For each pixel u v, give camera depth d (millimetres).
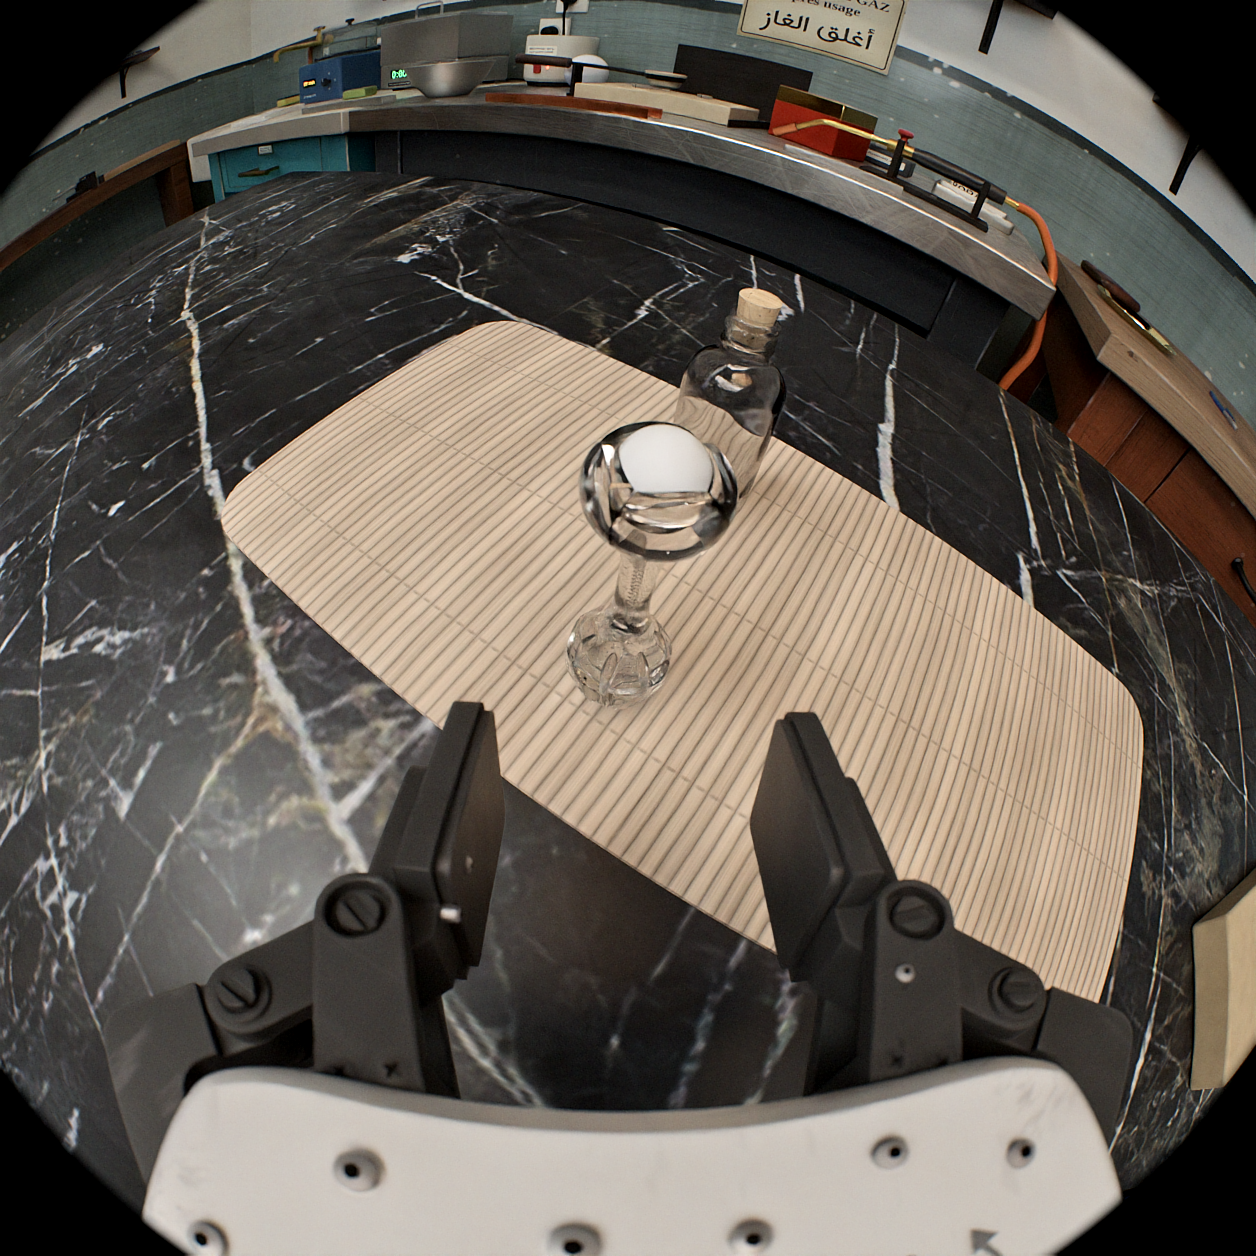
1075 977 148
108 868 133
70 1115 68
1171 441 377
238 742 171
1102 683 230
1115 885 171
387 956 55
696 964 155
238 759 167
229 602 199
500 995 143
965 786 192
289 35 794
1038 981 53
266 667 187
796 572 236
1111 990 146
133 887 133
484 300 341
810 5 487
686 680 203
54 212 613
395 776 175
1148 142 326
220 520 220
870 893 69
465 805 78
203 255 407
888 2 410
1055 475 337
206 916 136
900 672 216
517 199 486
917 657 221
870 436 308
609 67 567
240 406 264
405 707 188
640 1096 130
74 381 279
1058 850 179
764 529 247
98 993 106
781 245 515
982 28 360
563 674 198
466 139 559
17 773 137
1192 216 366
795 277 436
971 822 184
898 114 608
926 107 566
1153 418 379
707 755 189
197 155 688
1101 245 558
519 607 210
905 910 64
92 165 696
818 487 268
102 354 299
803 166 403
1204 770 214
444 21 565
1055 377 584
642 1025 143
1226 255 358
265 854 153
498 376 285
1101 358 362
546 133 487
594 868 169
